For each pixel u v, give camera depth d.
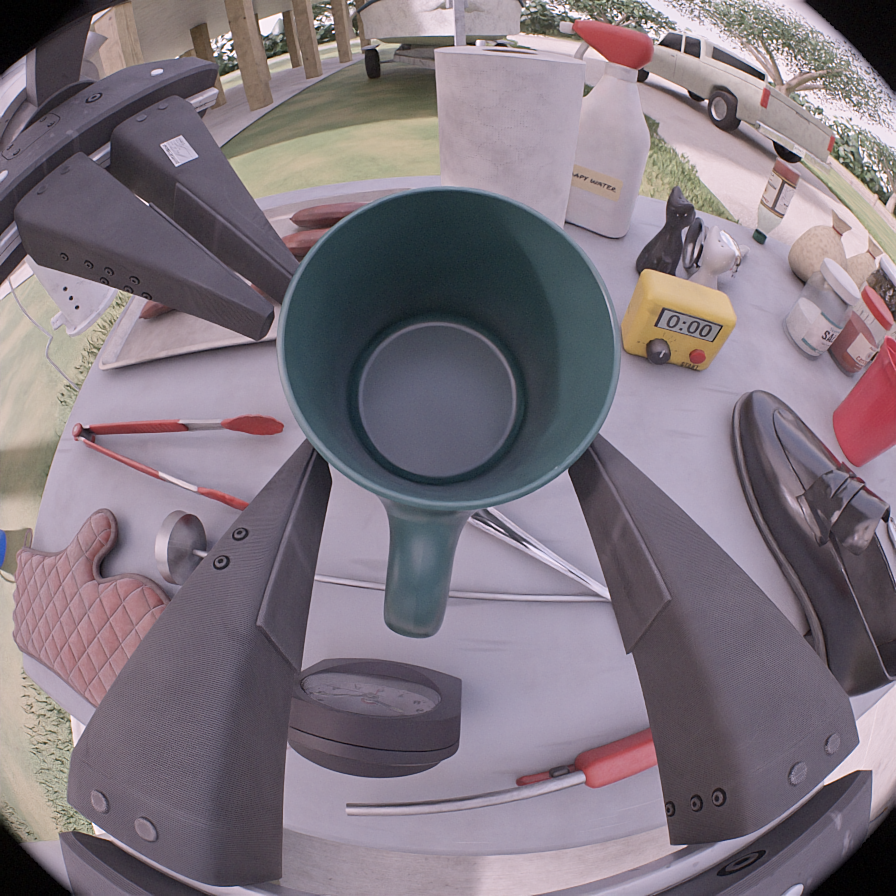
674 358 0.303
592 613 0.230
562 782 0.158
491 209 0.095
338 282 0.110
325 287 0.104
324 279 0.100
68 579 0.215
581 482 0.108
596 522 0.097
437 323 0.187
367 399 0.184
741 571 0.061
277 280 0.112
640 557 0.072
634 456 0.277
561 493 0.268
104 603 0.209
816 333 0.285
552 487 0.270
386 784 0.183
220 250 0.108
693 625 0.054
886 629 0.122
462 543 0.256
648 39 0.167
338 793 0.179
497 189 0.248
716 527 0.247
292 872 0.538
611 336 0.090
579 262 0.092
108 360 0.351
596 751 0.176
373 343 0.182
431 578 0.100
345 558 0.254
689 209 0.270
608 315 0.090
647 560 0.070
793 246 0.359
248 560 0.070
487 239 0.111
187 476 0.286
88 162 0.061
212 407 0.315
